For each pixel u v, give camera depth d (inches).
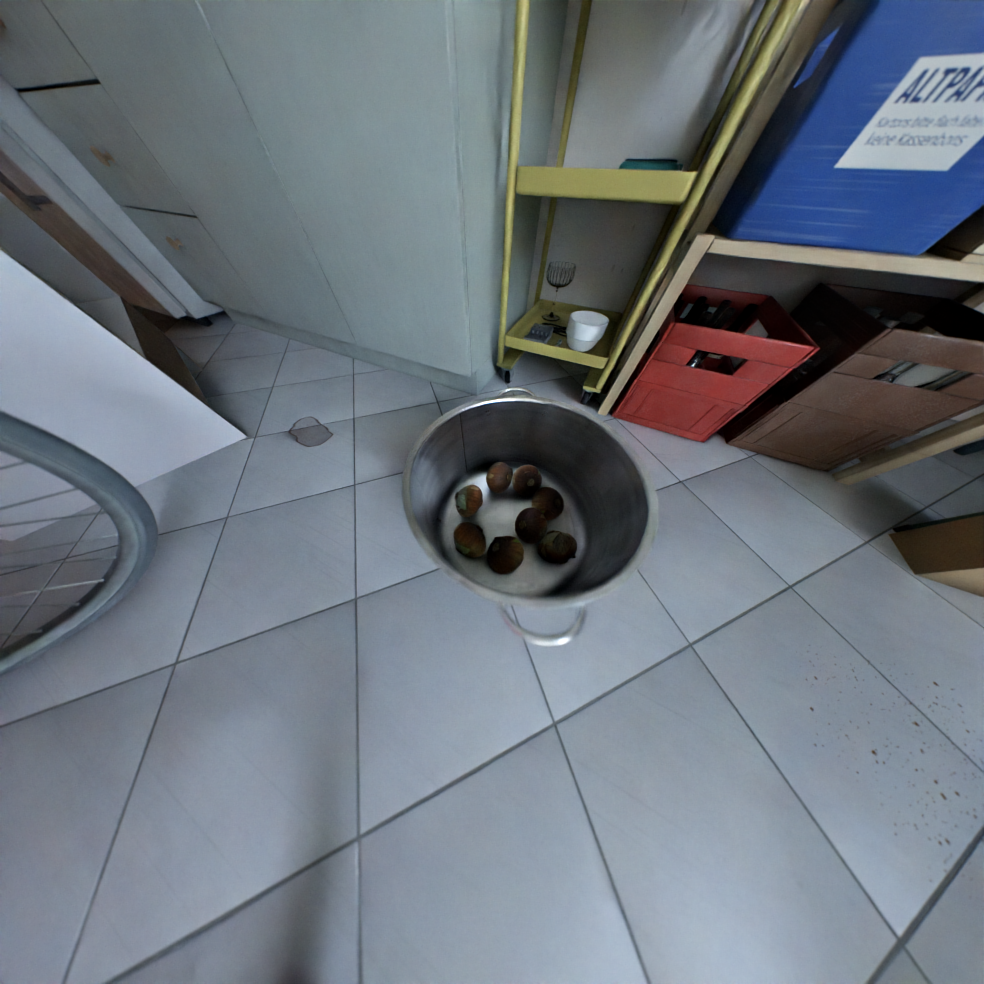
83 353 16.14
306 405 29.63
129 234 32.52
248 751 12.16
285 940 9.24
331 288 25.90
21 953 8.96
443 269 19.40
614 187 15.47
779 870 10.44
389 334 27.45
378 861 10.34
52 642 14.12
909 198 12.50
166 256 34.40
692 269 17.21
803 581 18.01
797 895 10.08
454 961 9.07
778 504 22.25
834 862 10.59
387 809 11.17
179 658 14.37
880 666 14.94
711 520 21.03
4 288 13.29
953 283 20.72
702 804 11.49
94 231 30.37
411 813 11.13
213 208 24.47
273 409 28.99
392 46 12.13
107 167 26.33
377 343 29.46
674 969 9.07
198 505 20.73
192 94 17.51
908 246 13.53
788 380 24.90
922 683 14.48
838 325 19.48
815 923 9.71
